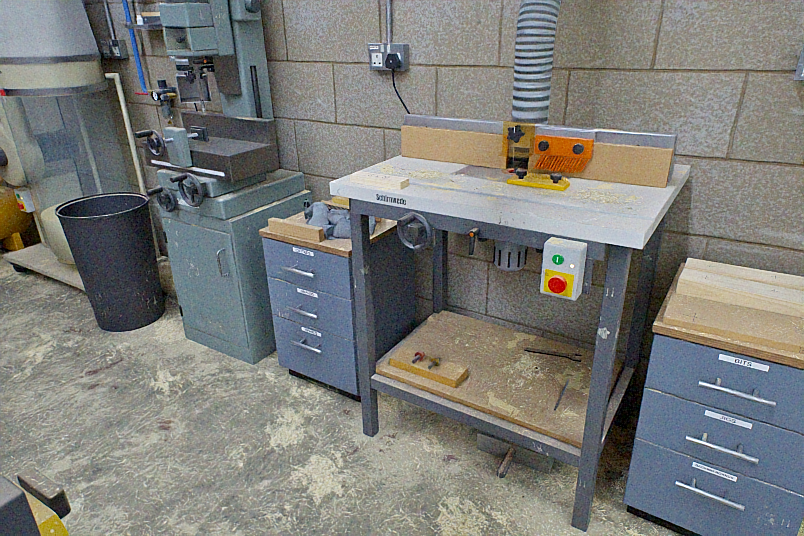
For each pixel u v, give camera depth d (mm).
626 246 1139
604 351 1294
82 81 2534
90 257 2374
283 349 2112
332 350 1959
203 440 1885
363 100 2108
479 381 1714
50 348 2440
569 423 1533
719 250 1632
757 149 1496
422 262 2235
